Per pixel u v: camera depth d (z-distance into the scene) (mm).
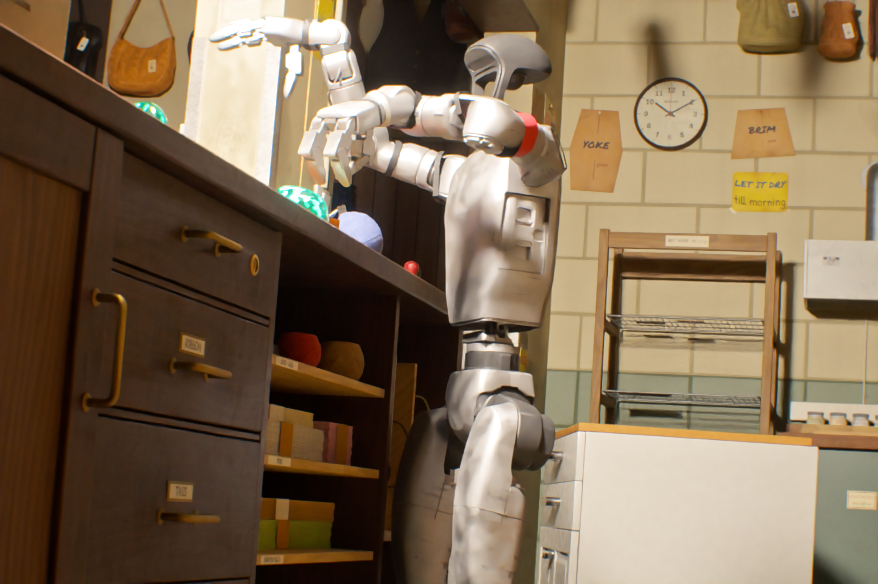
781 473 3957
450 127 2253
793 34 6034
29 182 1357
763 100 6164
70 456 1427
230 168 1769
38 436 1385
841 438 5296
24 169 1347
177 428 1760
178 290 1709
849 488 5298
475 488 2292
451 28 6032
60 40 1472
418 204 6455
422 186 2656
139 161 1597
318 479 2520
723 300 6087
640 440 3951
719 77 6222
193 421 1789
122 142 1511
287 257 2217
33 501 1379
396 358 2671
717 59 6235
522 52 2506
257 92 3242
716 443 3959
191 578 1755
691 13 6289
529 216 2447
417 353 2943
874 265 5667
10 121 1306
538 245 2437
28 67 1322
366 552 2442
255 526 1950
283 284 2500
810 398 5948
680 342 6105
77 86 1409
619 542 3914
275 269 1994
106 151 1479
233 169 1778
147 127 1556
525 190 2429
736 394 6020
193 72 3284
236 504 1882
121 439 1575
